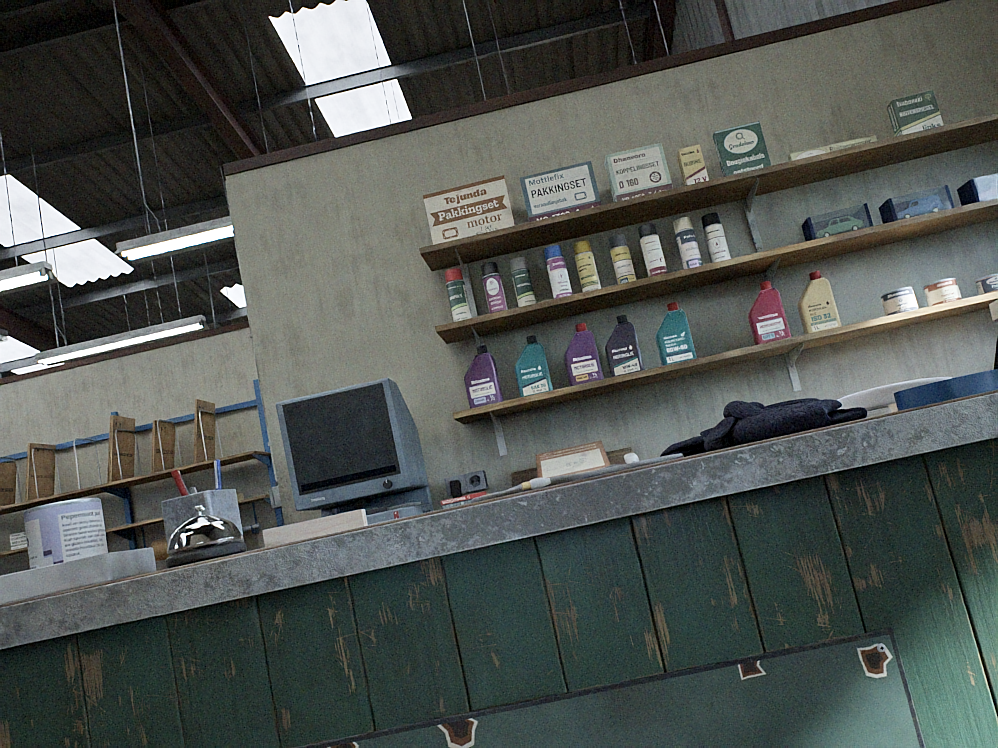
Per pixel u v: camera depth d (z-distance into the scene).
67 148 9.627
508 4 8.902
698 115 3.171
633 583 0.810
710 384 3.032
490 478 3.055
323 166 3.275
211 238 5.271
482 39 9.324
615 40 9.794
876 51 3.144
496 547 0.826
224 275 12.765
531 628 0.813
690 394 3.033
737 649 0.794
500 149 3.221
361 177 3.255
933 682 0.775
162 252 5.354
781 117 3.142
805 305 2.880
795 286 3.052
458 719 0.803
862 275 3.037
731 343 3.045
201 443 5.887
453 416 2.843
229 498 1.201
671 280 2.868
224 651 0.835
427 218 3.051
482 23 9.085
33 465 5.901
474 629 0.817
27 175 10.078
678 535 0.812
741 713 0.781
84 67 8.623
